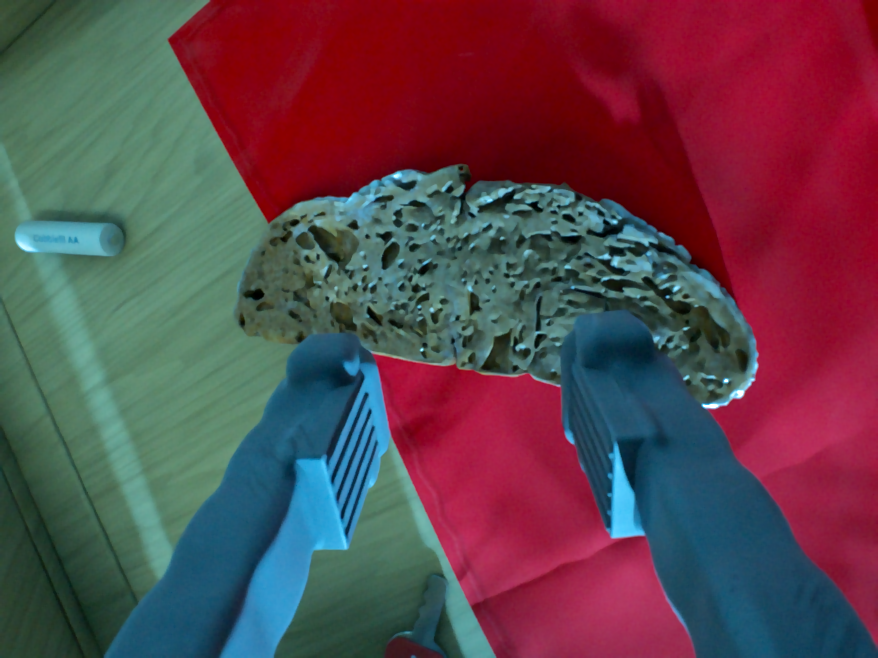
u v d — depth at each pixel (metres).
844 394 0.181
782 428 0.186
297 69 0.232
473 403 0.214
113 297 0.260
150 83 0.252
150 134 0.253
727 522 0.087
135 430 0.258
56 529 0.272
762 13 0.185
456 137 0.214
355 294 0.211
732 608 0.075
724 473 0.095
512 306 0.196
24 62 0.272
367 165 0.224
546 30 0.202
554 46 0.201
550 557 0.208
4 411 0.280
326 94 0.228
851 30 0.179
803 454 0.185
